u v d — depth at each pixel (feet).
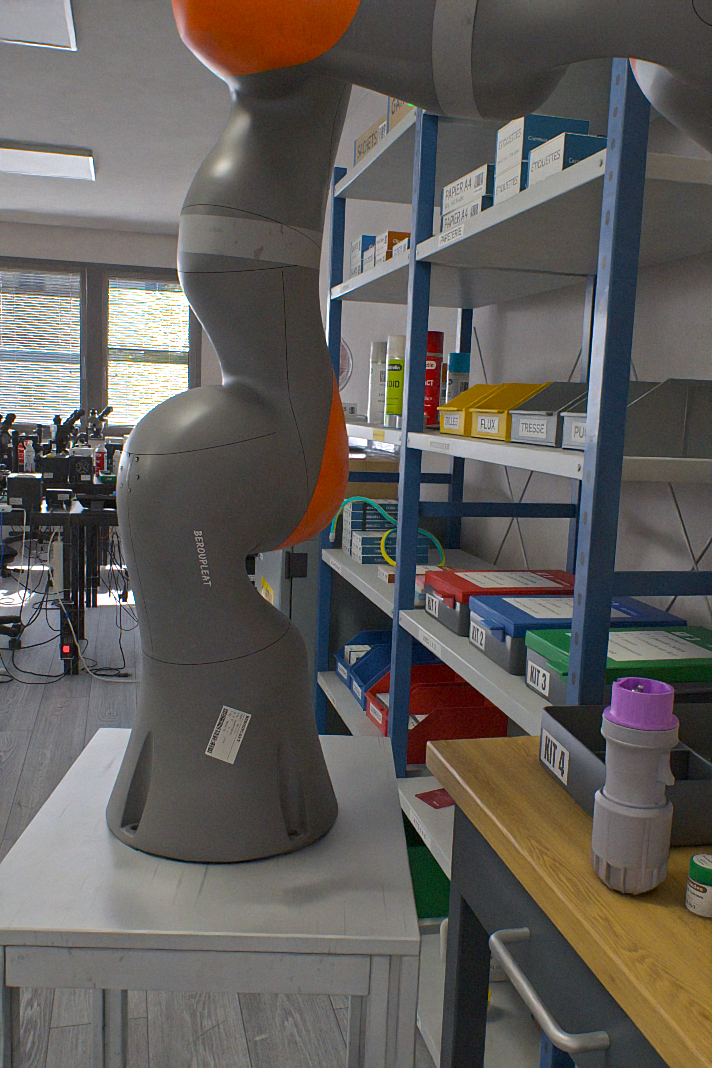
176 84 13.431
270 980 2.534
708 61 2.107
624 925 2.263
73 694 13.044
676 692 4.050
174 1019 6.334
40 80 13.496
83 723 11.919
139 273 25.818
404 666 6.325
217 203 2.720
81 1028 6.207
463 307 8.608
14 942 2.498
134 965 2.521
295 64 2.562
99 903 2.629
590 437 3.678
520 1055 5.445
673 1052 1.897
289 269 2.796
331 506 3.153
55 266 24.824
